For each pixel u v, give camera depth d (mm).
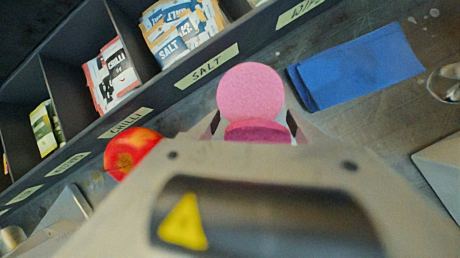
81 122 180
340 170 53
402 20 144
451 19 134
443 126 134
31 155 202
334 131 156
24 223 269
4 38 242
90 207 226
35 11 233
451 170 108
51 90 165
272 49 174
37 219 260
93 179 229
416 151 138
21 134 203
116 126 166
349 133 152
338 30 158
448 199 124
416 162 135
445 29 135
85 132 145
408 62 126
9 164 178
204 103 190
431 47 138
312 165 57
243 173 57
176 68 126
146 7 190
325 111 159
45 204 255
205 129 109
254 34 136
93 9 162
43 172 177
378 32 134
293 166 58
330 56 138
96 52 211
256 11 110
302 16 146
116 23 145
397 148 142
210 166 63
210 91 189
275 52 173
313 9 143
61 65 192
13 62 281
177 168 63
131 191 54
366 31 151
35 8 230
